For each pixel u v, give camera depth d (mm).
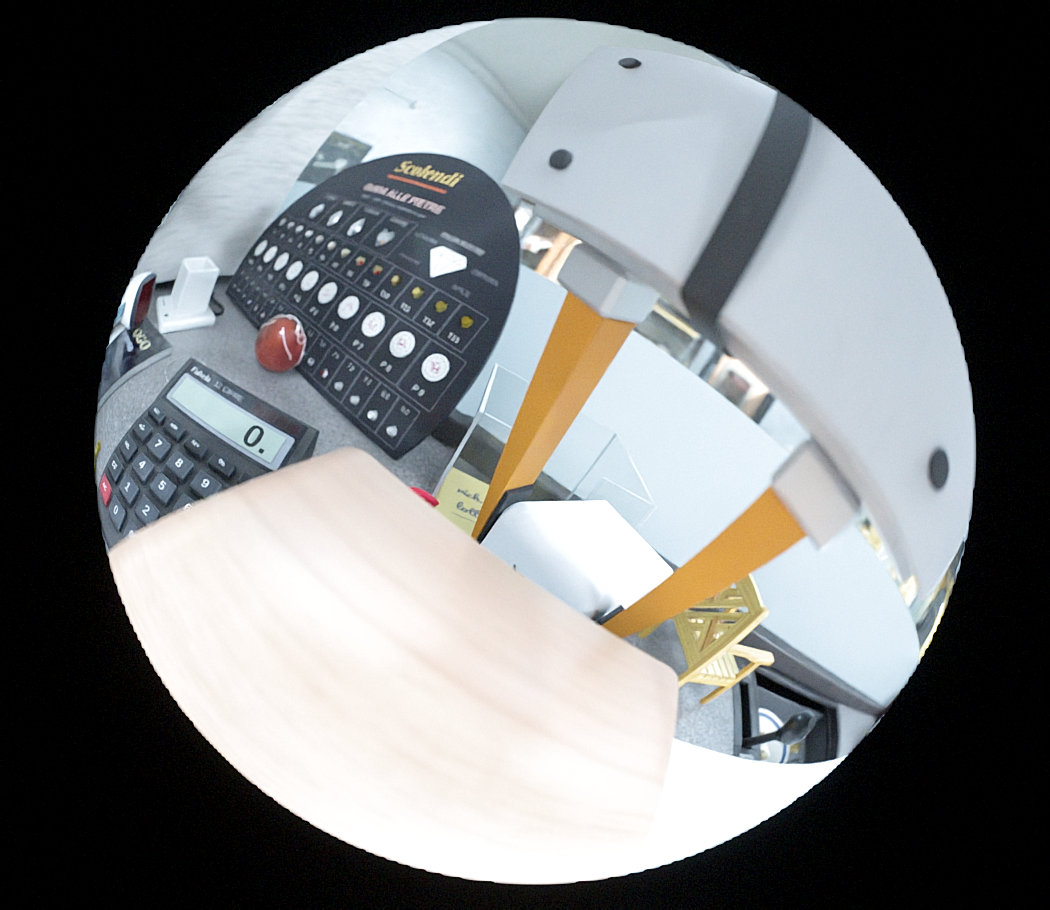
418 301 274
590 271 80
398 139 2371
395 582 57
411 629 51
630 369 296
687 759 144
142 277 100
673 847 64
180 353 186
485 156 3563
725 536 69
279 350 236
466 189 279
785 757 195
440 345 269
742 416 278
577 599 105
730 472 290
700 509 304
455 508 237
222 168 144
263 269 297
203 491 118
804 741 247
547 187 70
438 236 277
